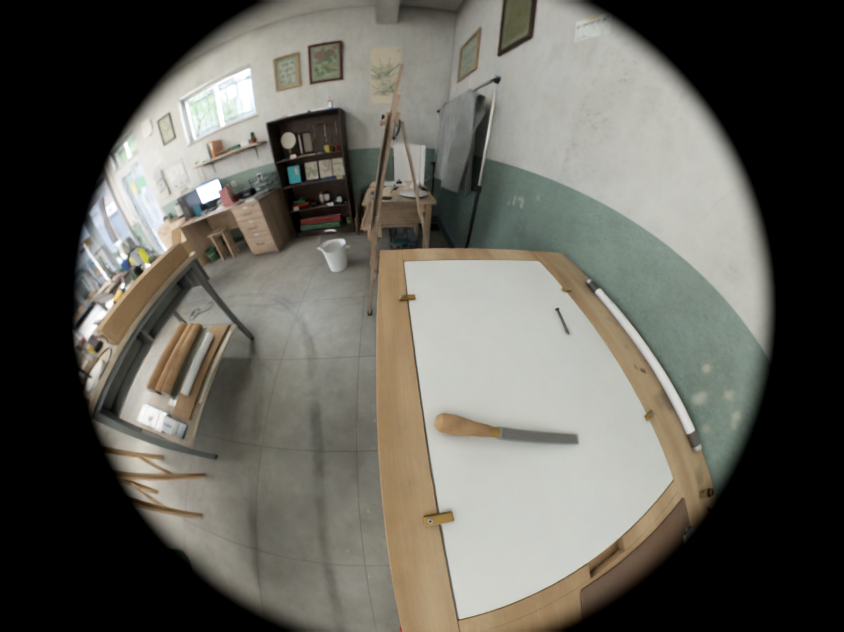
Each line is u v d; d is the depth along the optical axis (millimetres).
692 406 200
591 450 213
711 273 174
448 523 162
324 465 764
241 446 721
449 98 1578
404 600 85
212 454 602
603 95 281
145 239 1561
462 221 1819
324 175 2053
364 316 1481
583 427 241
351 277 1812
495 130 961
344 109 1535
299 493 638
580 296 485
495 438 241
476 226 1515
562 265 602
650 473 156
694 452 141
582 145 455
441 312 410
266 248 2040
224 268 1897
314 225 2375
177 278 578
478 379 308
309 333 1330
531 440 228
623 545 88
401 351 338
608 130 334
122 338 255
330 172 2047
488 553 131
